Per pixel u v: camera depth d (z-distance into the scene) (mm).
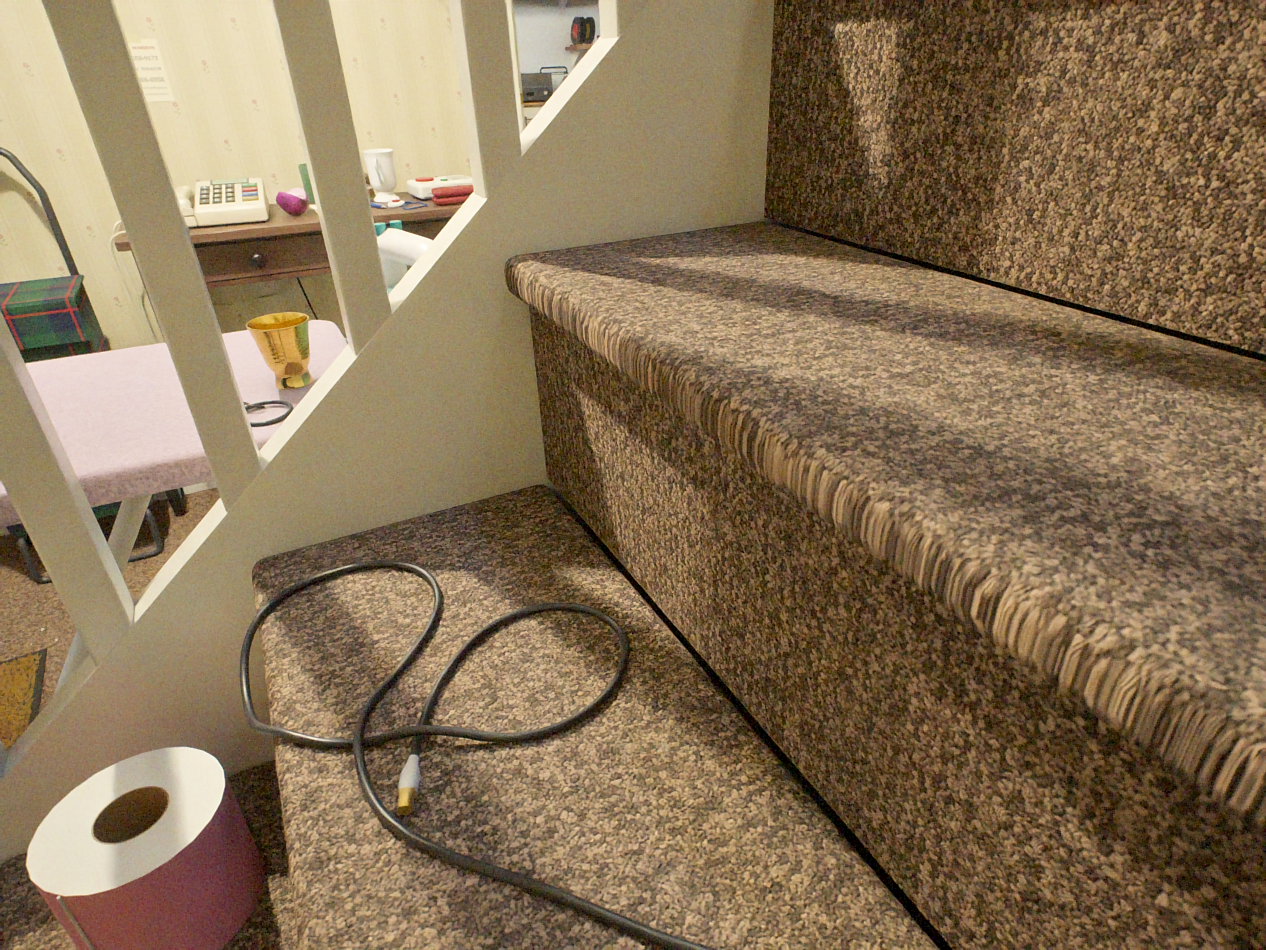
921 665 298
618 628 500
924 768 312
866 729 342
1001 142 461
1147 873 231
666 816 385
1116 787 233
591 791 398
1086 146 418
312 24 472
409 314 571
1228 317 378
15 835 599
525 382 640
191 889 501
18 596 1873
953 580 243
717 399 350
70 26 423
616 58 564
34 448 497
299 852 374
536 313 601
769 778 403
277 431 593
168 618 583
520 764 414
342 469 597
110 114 446
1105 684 203
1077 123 419
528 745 425
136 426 660
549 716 443
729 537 411
